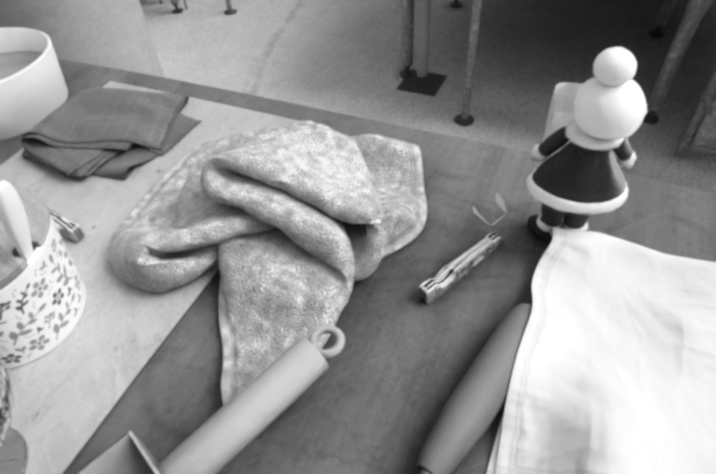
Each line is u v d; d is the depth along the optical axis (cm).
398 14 247.9
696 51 209.7
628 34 223.0
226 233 36.3
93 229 43.1
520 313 32.0
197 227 36.3
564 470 26.2
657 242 38.5
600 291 35.2
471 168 45.6
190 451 26.1
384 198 42.8
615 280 35.7
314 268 35.4
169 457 26.2
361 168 41.1
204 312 36.8
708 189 154.1
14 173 49.3
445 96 196.7
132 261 35.0
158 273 35.6
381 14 249.0
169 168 48.0
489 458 28.7
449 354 33.3
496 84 200.3
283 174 36.5
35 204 33.4
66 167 47.0
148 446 30.3
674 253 37.7
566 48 216.7
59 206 45.4
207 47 237.3
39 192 47.0
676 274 35.1
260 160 36.8
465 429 27.6
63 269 34.2
